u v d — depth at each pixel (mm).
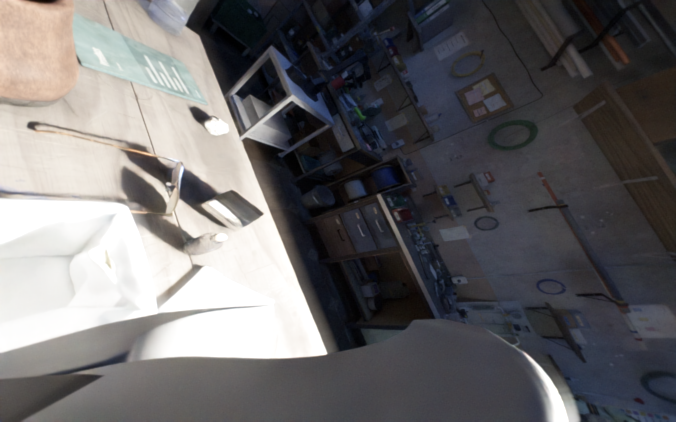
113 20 412
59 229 186
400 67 1716
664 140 999
